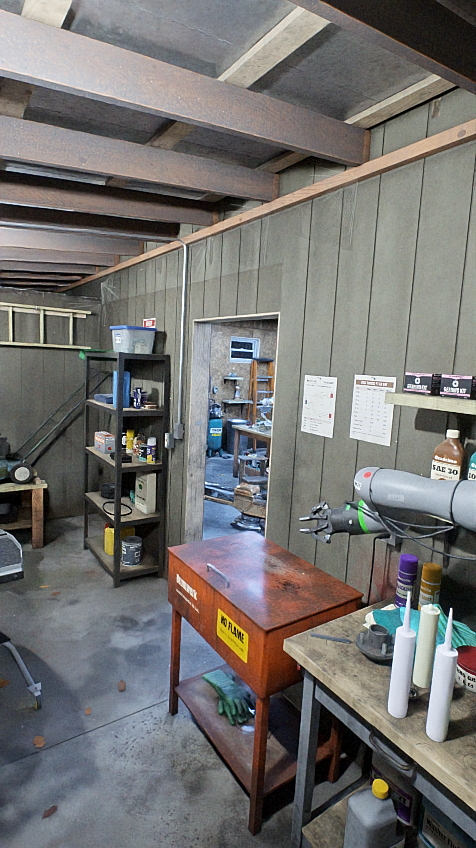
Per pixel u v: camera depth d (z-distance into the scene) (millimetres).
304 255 2244
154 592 3473
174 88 1398
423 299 1715
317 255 2170
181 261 3311
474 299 1555
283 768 1836
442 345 1657
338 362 2079
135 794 1850
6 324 4369
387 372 1860
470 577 1593
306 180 2217
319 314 2170
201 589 1937
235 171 2231
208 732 1996
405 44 1095
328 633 1513
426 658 1261
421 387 1550
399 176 1784
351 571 2049
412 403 1499
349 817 1387
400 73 1512
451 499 1033
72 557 3987
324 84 1568
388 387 1852
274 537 2502
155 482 3671
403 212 1775
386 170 1820
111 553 3828
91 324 4821
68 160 1804
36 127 1725
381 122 1846
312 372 2221
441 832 1418
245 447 8801
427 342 1707
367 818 1333
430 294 1691
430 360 1699
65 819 1730
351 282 2002
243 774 1799
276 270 2425
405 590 1673
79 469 4957
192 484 3353
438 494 1069
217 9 1190
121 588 3505
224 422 8960
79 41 1232
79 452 4932
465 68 1236
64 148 1790
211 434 8321
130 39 1301
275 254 2428
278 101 1615
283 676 1646
